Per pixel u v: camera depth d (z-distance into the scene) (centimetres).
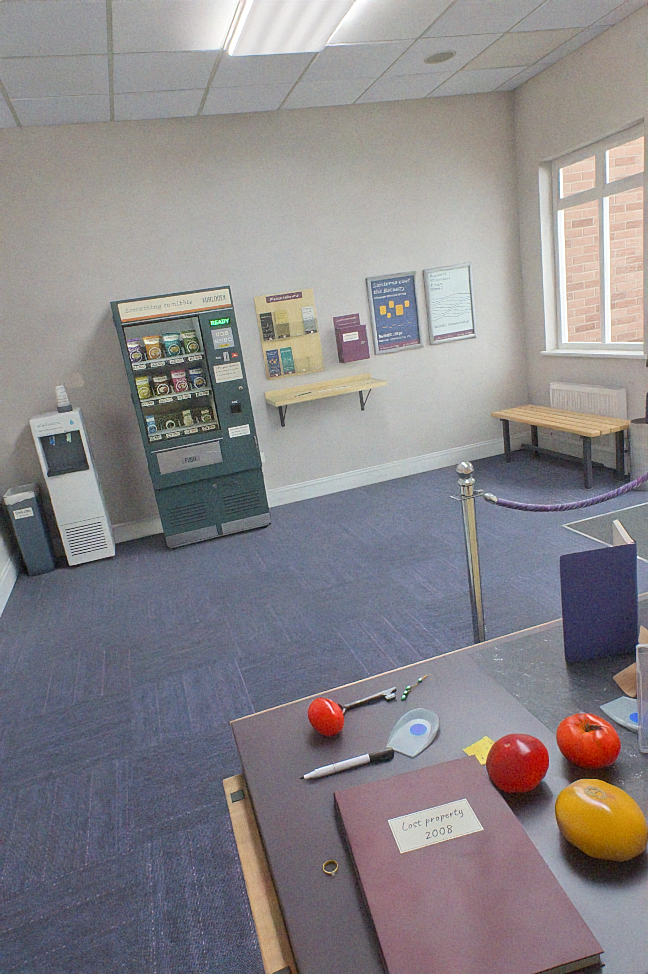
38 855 213.2
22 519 460.1
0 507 482.3
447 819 84.2
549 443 583.6
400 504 504.5
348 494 551.7
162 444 452.6
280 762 102.3
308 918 76.0
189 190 478.4
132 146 461.5
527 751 87.8
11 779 252.6
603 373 501.8
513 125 540.0
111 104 422.6
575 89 469.2
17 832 224.8
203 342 447.5
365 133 506.4
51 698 305.2
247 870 87.4
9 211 448.4
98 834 217.7
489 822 82.9
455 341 567.7
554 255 544.2
